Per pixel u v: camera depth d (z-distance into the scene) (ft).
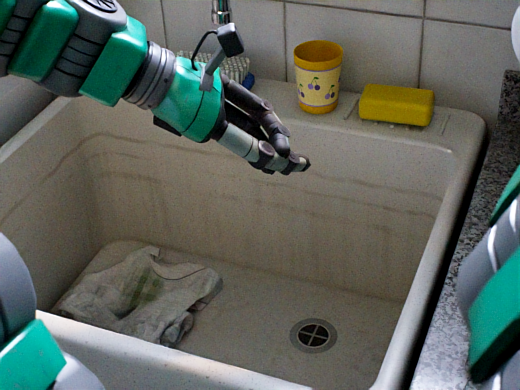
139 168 4.348
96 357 2.730
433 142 3.588
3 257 1.170
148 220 4.557
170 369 2.629
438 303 2.798
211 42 4.129
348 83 3.965
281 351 3.972
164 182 4.338
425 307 2.817
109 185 4.486
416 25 3.657
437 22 3.610
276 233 4.244
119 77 2.374
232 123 2.715
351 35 3.809
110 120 4.226
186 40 4.180
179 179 4.283
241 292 4.312
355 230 4.030
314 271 4.299
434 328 2.704
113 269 4.464
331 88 3.724
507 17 3.476
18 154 3.759
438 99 3.830
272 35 3.970
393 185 3.785
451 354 2.611
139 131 4.193
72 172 4.214
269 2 3.871
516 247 0.926
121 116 4.180
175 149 4.171
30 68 2.262
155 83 2.428
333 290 4.292
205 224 4.404
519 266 0.859
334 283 4.294
